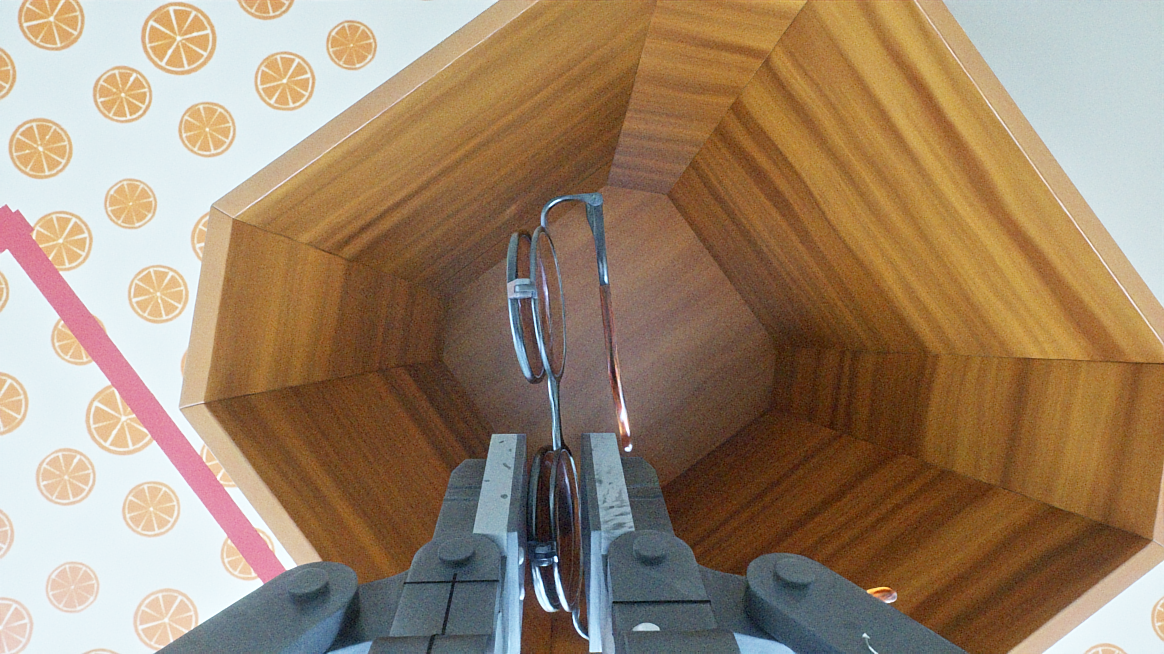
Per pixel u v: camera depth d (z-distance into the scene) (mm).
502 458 124
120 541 565
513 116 308
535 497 119
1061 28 398
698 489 525
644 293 577
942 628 264
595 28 283
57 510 563
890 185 313
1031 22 412
